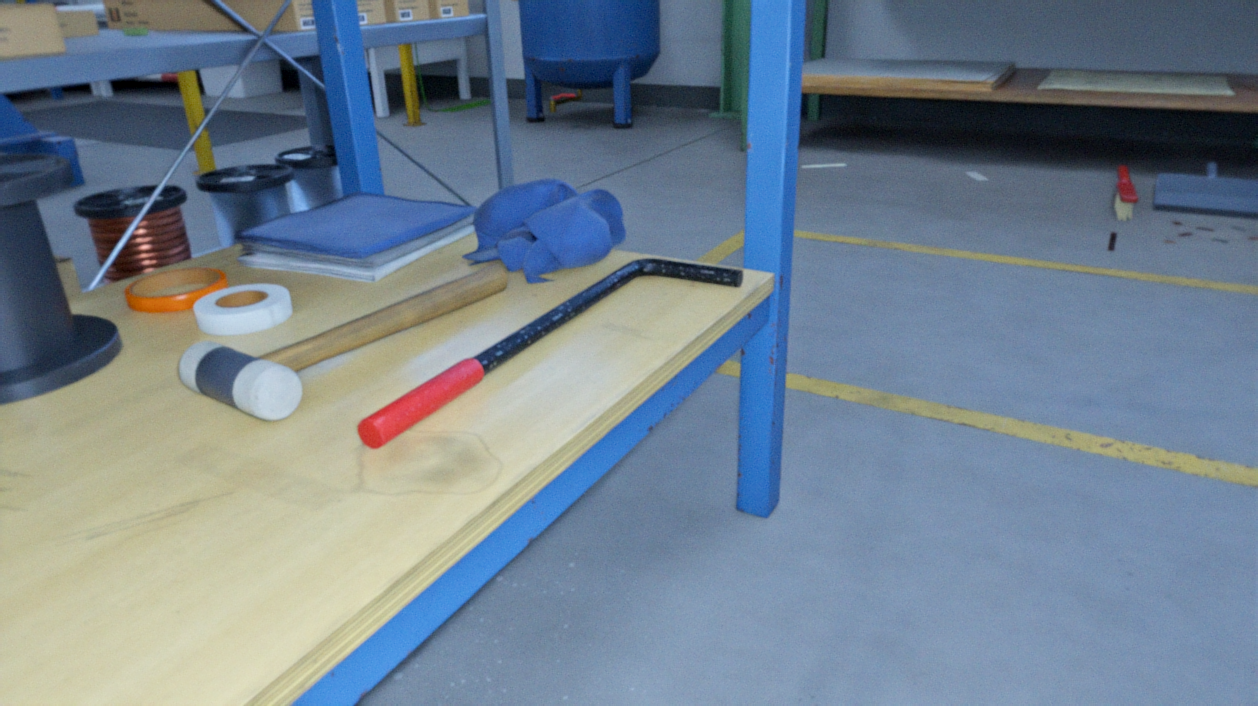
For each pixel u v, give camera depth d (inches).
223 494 20.55
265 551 18.45
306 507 19.94
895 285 66.22
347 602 16.87
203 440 23.00
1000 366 52.60
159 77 112.01
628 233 81.37
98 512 20.01
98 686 15.04
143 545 18.78
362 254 33.61
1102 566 35.17
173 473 21.50
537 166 110.52
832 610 33.26
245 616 16.58
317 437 22.96
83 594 17.33
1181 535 36.88
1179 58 113.60
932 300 63.08
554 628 32.81
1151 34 114.18
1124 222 79.81
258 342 29.11
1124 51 116.38
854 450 44.09
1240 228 76.79
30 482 21.31
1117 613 32.65
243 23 41.83
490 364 25.73
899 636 31.88
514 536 21.27
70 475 21.56
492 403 24.47
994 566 35.37
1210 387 49.25
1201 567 34.93
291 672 15.39
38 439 23.32
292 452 22.27
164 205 52.03
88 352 27.15
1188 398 48.12
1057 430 45.26
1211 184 87.00
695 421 47.39
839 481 41.50
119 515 19.87
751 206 33.57
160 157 124.05
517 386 25.43
